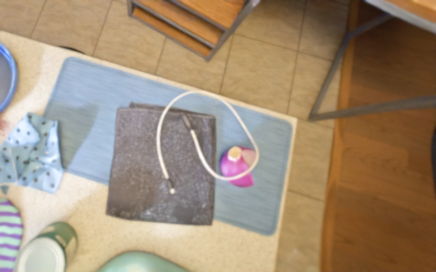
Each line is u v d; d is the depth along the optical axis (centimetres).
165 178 59.2
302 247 138.9
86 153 60.8
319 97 154.5
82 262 56.0
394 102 101.6
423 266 139.7
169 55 162.0
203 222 57.0
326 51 164.6
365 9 171.8
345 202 144.4
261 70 160.9
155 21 160.0
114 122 62.6
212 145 60.5
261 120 63.4
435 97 89.3
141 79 65.1
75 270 55.7
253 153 57.5
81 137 61.7
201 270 56.1
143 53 162.0
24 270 46.1
